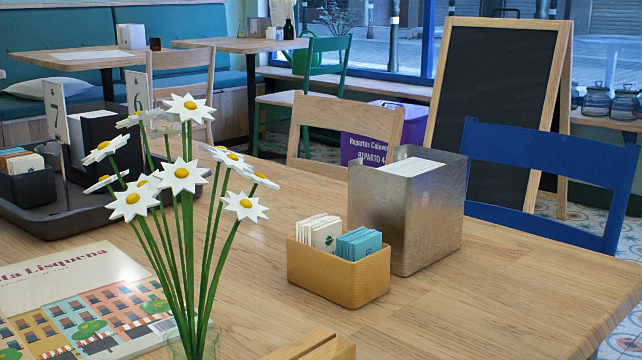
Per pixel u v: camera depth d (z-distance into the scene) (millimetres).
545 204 3186
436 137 2862
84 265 751
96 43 3818
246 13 4674
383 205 725
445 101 2834
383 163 3166
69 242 833
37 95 3255
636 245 2687
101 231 870
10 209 840
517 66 2625
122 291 687
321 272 675
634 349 1924
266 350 587
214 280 361
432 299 682
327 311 657
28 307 654
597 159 1100
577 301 677
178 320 375
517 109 2624
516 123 2627
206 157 1240
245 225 891
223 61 4517
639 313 2134
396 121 1371
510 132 1220
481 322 635
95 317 634
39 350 577
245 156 1246
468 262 772
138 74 929
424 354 581
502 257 786
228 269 754
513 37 2636
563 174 1152
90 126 981
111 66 2796
